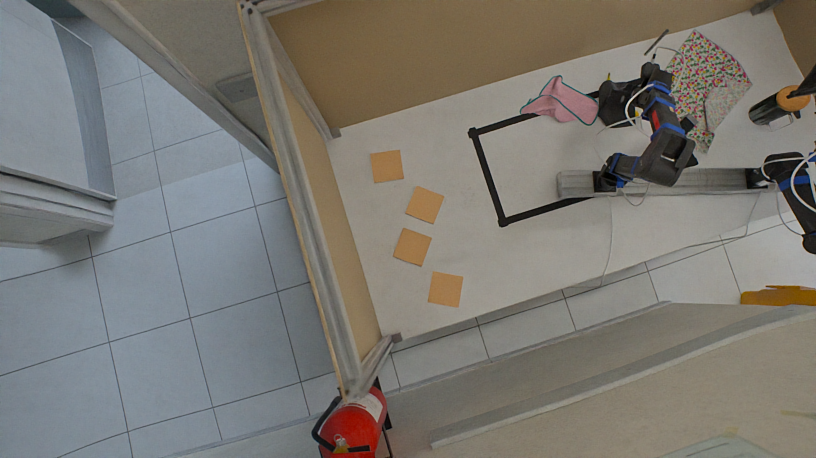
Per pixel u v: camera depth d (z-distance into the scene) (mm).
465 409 1415
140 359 2062
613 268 1358
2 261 2130
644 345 1481
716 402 868
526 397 1342
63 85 1997
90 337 2076
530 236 1373
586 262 1361
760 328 1187
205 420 2023
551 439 976
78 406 2030
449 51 1163
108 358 2062
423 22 1000
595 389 1166
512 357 1974
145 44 1020
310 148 1074
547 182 1398
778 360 981
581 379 1344
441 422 1357
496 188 1395
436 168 1404
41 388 2043
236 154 2210
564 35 1270
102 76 2273
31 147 1732
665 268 2130
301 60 998
